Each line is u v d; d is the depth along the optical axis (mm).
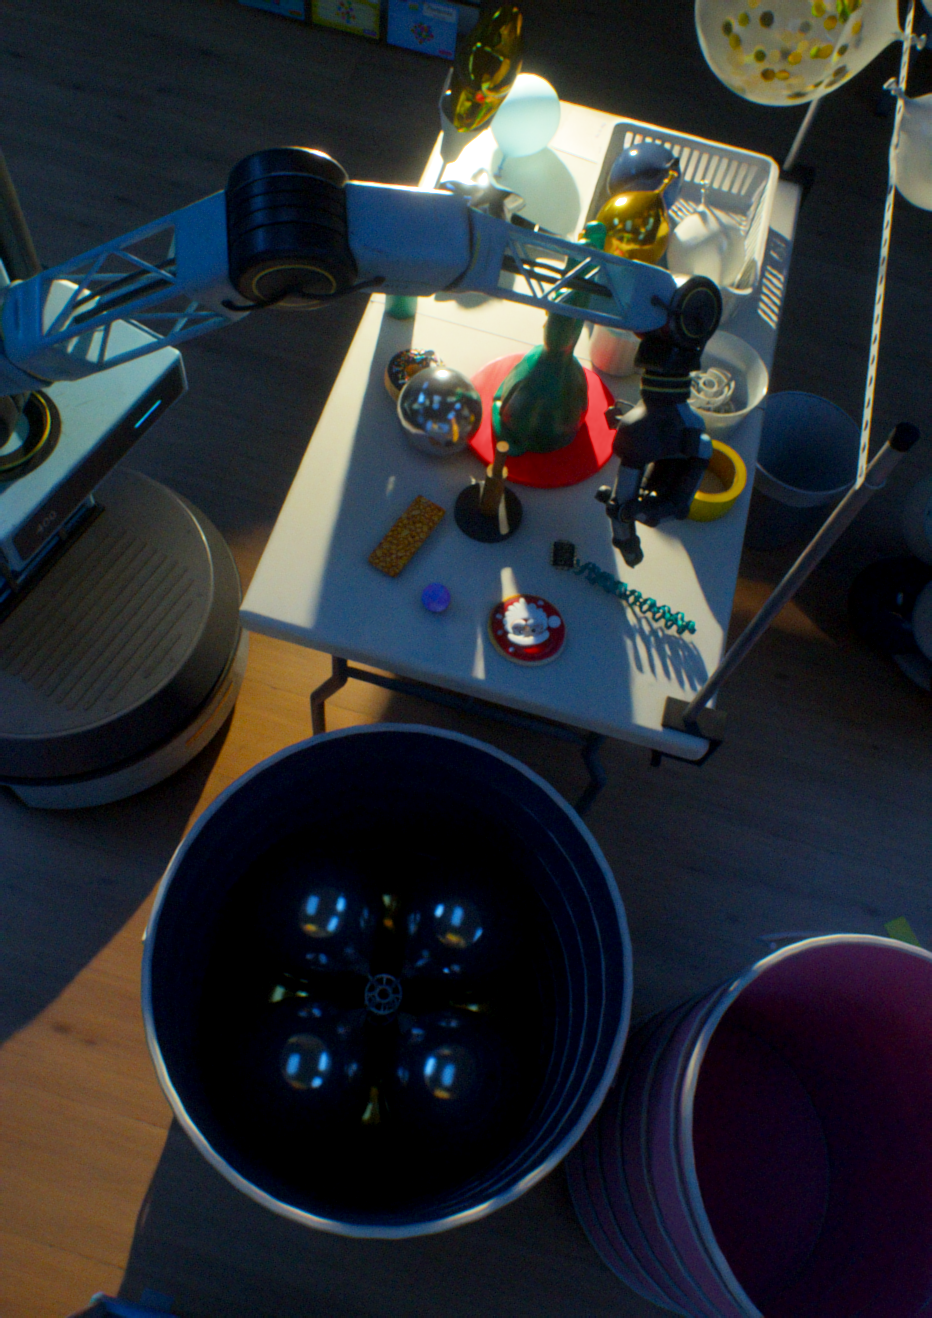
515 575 1363
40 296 1107
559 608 1347
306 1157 1698
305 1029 1459
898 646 2080
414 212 995
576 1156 1686
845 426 2169
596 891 1376
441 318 1549
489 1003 1639
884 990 1382
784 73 1063
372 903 1576
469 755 1426
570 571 1373
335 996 1663
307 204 944
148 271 1075
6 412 1222
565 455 1440
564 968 1640
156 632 1766
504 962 1562
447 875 1584
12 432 1260
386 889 1705
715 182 1737
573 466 1433
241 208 955
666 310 1159
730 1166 1750
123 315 1044
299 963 1532
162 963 1301
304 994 1626
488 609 1337
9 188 1297
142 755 1763
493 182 1595
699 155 1662
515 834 1589
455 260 1003
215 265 980
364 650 1299
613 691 1301
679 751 1295
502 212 1581
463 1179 1638
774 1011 1669
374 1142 1544
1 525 1288
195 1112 1292
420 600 1333
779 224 1706
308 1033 1456
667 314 1173
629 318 1147
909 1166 1508
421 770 1528
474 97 1166
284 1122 1420
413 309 1530
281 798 1494
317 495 1390
